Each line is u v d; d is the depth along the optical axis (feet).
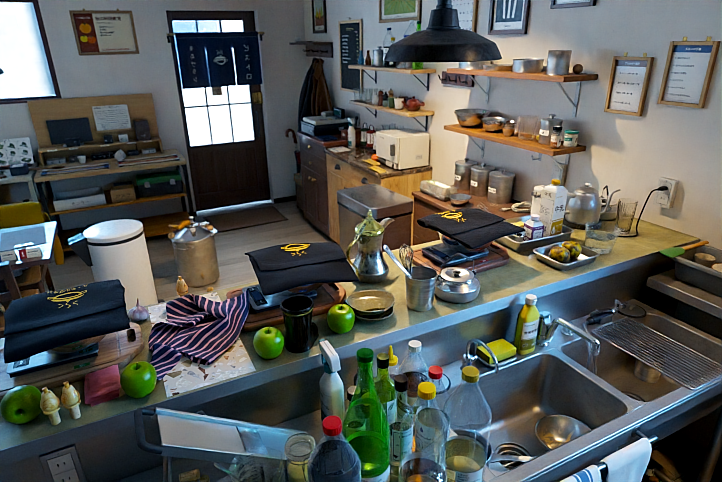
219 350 4.292
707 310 5.629
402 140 11.114
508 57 8.909
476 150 10.178
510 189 9.118
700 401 4.813
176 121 16.256
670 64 6.392
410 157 11.368
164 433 3.312
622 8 6.851
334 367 3.997
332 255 5.050
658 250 6.164
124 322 3.982
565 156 8.193
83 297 4.368
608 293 6.080
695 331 5.646
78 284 12.835
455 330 5.063
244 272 13.298
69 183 15.478
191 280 12.438
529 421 5.372
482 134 8.861
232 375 4.031
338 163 13.173
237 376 4.023
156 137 15.941
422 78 11.401
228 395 4.090
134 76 15.269
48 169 14.114
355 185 12.477
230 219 17.187
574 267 5.735
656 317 5.995
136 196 15.079
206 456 3.336
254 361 4.206
